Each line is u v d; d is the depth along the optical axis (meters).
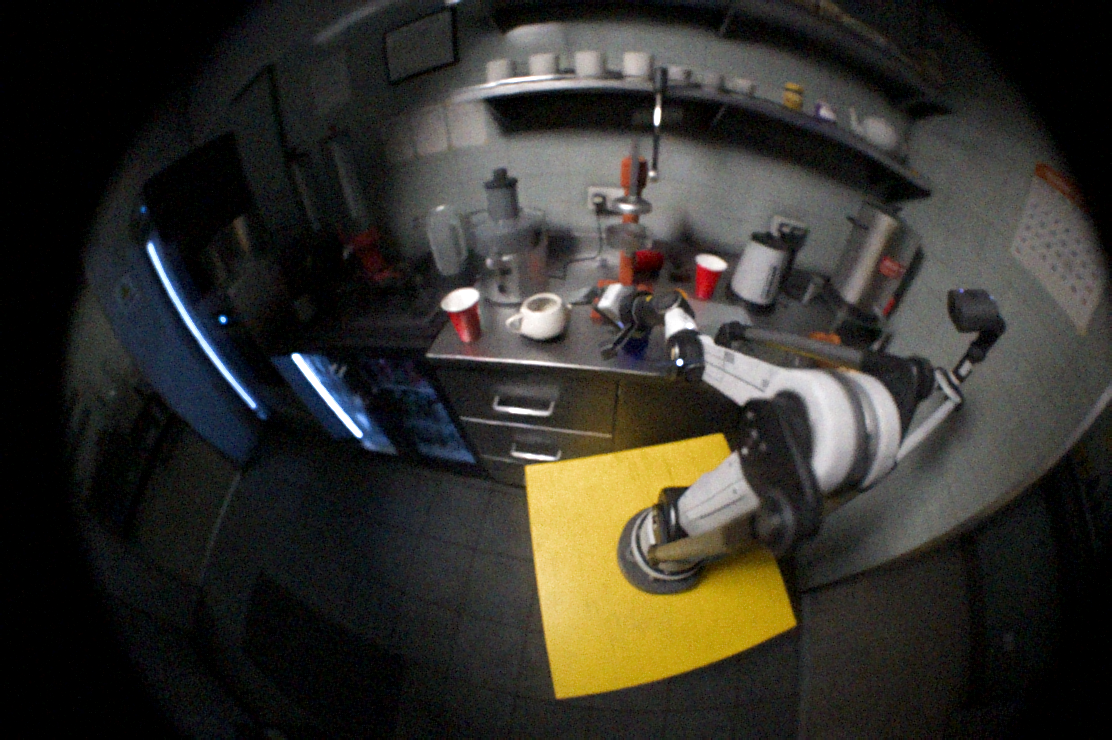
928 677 0.574
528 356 0.729
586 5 0.395
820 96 0.477
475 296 0.723
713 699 0.843
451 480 1.472
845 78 0.387
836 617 0.985
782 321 0.854
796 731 0.663
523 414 0.901
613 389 0.769
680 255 1.028
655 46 0.492
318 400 1.111
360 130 0.672
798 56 0.396
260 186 0.730
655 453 0.652
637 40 0.484
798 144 0.634
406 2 0.293
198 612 0.598
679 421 0.836
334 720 0.599
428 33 0.421
